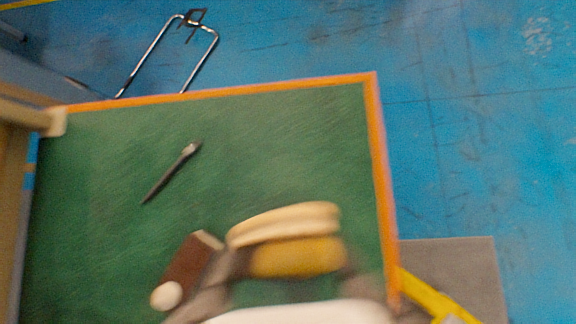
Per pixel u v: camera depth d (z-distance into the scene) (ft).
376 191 1.235
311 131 1.327
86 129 1.487
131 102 1.485
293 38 4.298
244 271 0.620
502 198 3.481
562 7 3.865
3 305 1.321
